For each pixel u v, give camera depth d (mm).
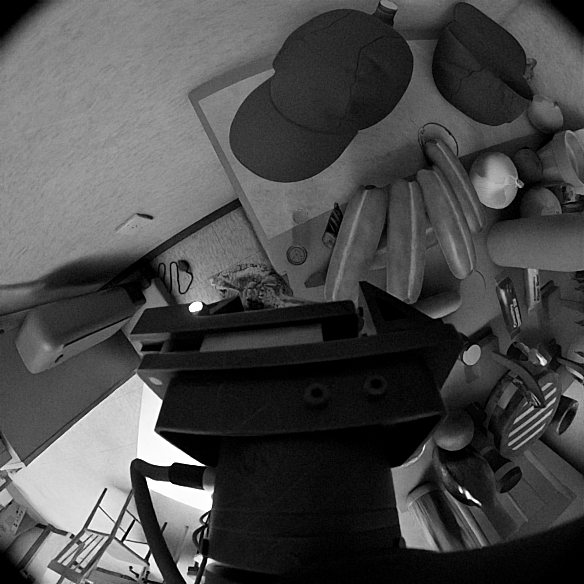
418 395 55
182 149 420
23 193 218
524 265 247
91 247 555
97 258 647
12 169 166
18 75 75
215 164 559
